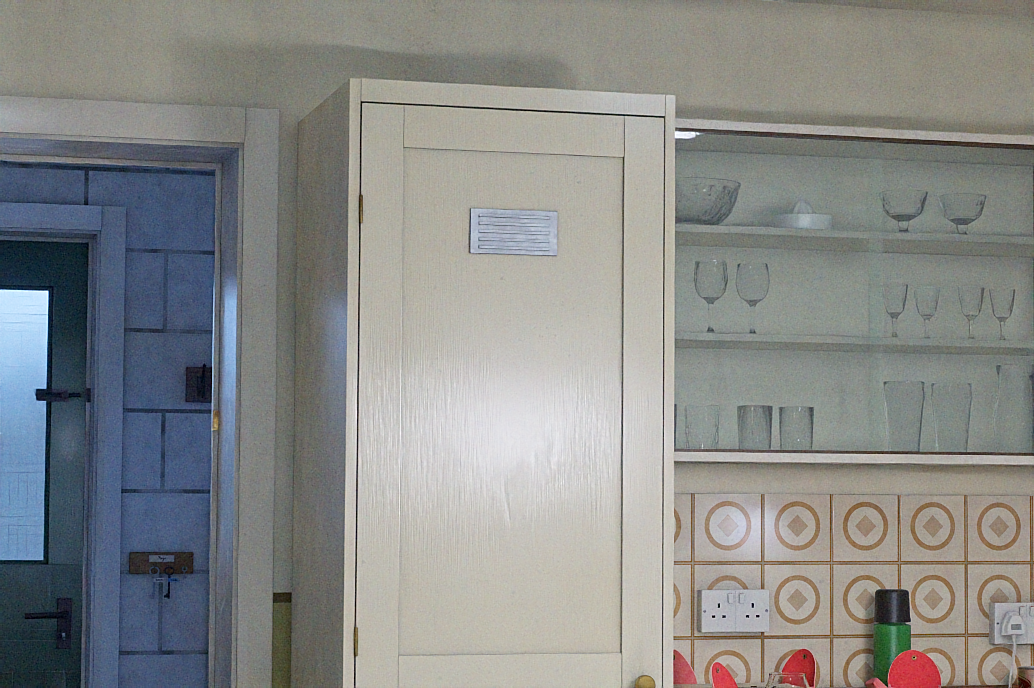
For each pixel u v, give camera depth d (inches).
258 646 181.50
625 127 168.97
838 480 195.33
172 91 182.78
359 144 163.91
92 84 181.22
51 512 265.78
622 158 169.12
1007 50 201.47
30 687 264.45
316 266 174.92
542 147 167.30
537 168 167.43
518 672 164.76
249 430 182.26
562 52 191.15
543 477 166.31
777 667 192.80
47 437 266.57
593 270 168.09
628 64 192.56
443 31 188.67
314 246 175.91
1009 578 198.58
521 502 165.79
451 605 164.09
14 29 179.92
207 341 265.25
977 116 200.41
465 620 164.29
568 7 191.49
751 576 192.65
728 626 190.65
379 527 162.76
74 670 265.49
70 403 266.99
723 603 190.65
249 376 182.50
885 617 190.86
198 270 265.43
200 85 183.37
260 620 181.64
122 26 182.06
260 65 184.68
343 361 163.88
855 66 197.75
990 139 187.59
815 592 194.01
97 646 259.73
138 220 263.99
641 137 169.24
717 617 190.45
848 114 197.35
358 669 161.84
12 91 179.62
